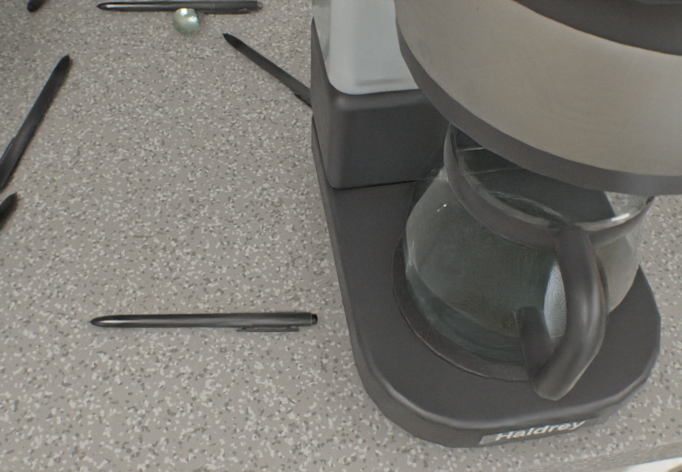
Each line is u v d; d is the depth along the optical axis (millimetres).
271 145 570
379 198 490
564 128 231
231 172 553
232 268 504
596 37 203
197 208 533
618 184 247
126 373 457
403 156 469
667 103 212
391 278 454
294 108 594
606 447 439
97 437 433
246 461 427
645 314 445
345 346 472
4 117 578
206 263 505
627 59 204
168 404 446
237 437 435
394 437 439
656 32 195
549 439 441
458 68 244
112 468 422
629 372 423
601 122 224
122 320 468
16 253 505
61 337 469
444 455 433
